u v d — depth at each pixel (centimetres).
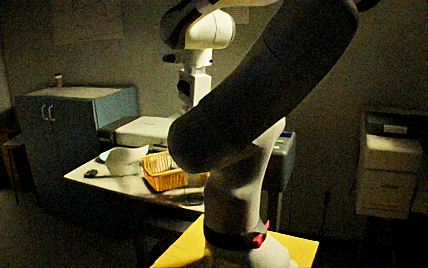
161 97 215.4
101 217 217.4
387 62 147.8
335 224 190.8
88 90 215.8
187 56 81.7
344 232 189.7
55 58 248.6
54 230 230.4
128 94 214.7
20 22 255.8
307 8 34.9
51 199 241.0
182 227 235.1
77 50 234.8
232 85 46.1
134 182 113.5
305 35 36.0
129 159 112.4
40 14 241.0
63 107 196.7
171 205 98.7
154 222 242.4
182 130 47.5
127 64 218.5
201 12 59.8
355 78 158.4
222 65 189.2
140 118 161.6
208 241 61.3
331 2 33.5
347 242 190.6
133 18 204.2
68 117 197.5
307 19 35.2
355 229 185.7
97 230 229.9
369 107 151.5
